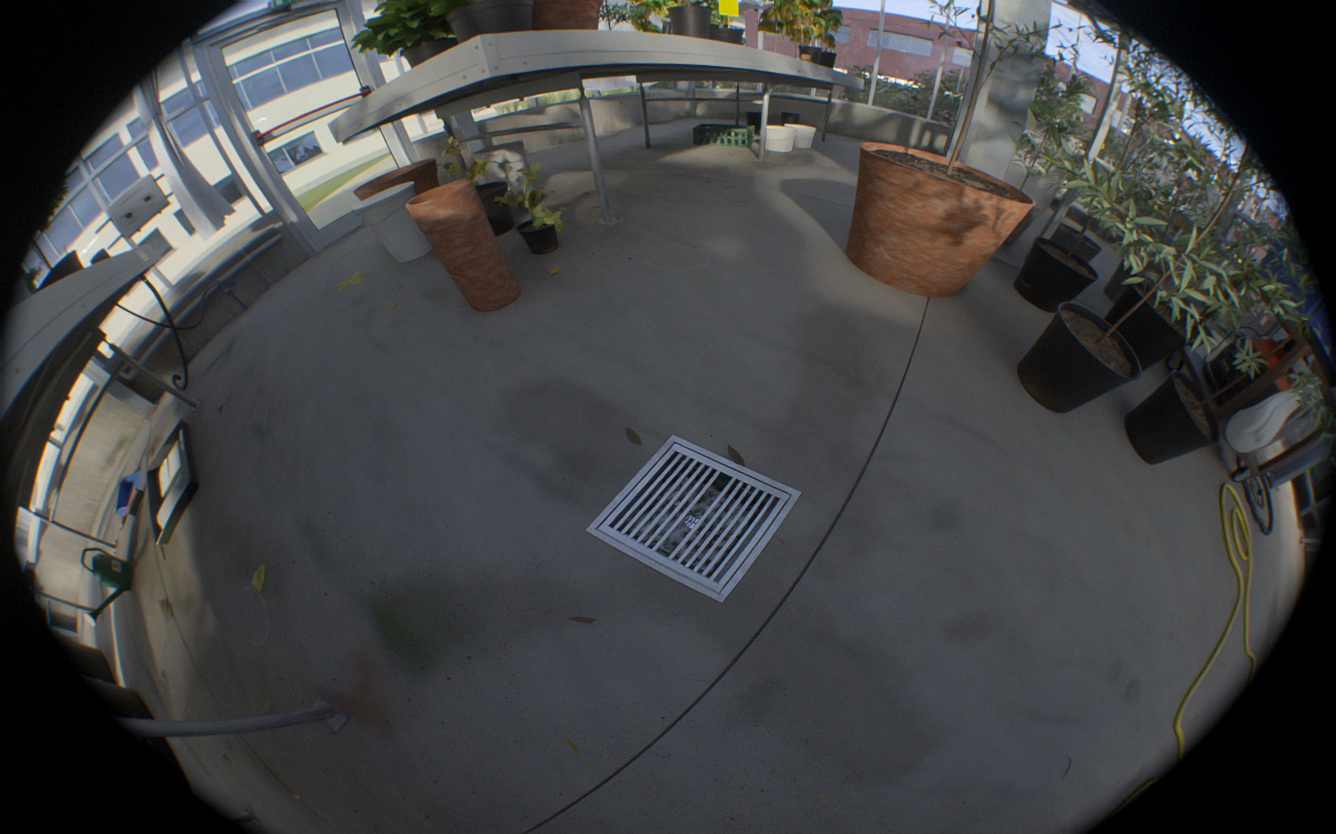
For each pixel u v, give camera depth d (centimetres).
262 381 85.4
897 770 25.7
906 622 43.1
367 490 61.2
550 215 94.4
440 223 61.9
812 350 76.2
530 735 34.9
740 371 73.6
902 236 73.5
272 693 29.9
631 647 44.8
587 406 70.4
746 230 110.2
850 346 76.6
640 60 57.0
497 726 35.5
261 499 59.4
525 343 82.0
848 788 25.0
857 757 29.3
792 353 75.9
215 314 113.5
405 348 85.2
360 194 102.5
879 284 90.7
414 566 52.2
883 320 81.6
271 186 99.0
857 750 30.2
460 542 55.1
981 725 27.6
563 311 88.1
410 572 51.5
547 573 52.0
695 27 58.8
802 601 47.5
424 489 61.2
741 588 49.5
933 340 77.2
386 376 79.6
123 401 66.3
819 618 45.6
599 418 68.6
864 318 82.1
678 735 35.4
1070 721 20.0
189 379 97.0
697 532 63.9
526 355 79.7
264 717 17.1
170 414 83.6
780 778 28.6
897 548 50.7
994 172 78.8
